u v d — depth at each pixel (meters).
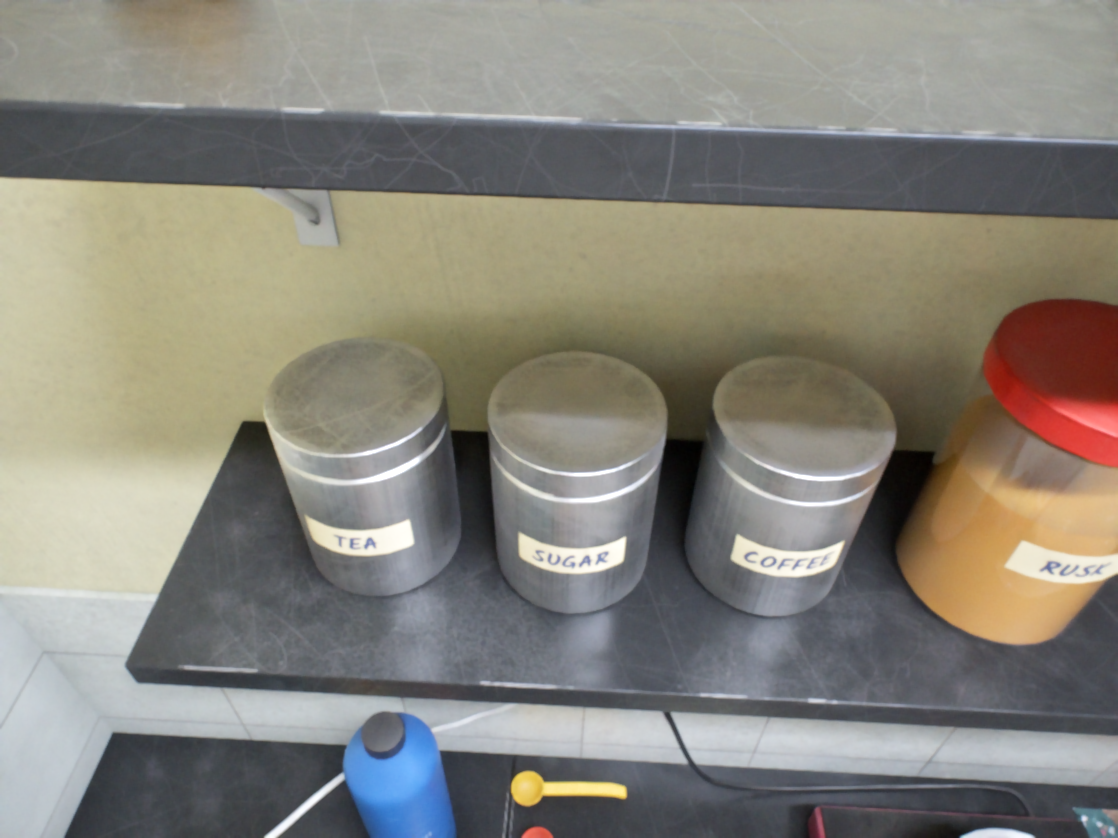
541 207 0.455
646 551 0.479
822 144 0.195
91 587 0.760
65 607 0.768
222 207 0.465
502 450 0.401
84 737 0.910
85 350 0.548
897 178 0.201
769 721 0.862
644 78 0.215
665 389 0.547
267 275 0.497
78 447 0.619
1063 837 0.835
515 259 0.480
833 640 0.463
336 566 0.463
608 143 0.198
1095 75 0.221
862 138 0.194
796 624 0.470
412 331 0.523
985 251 0.461
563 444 0.401
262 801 0.909
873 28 0.246
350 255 0.484
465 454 0.566
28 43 0.227
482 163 0.203
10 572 0.748
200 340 0.537
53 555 0.725
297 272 0.494
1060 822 0.846
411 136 0.199
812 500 0.397
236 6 0.253
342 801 0.911
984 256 0.463
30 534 0.704
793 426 0.413
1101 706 0.436
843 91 0.210
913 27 0.248
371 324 0.520
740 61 0.225
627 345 0.522
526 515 0.420
